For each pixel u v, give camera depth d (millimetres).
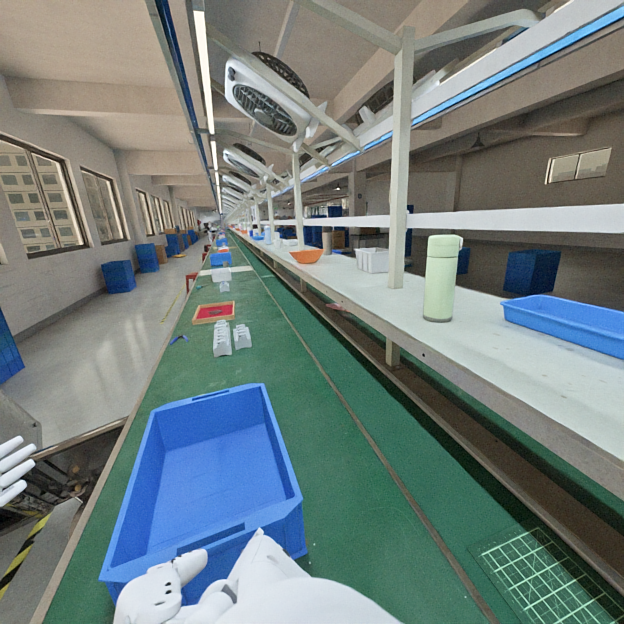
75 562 519
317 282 1178
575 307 635
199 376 1131
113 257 6898
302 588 73
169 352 1361
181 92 1050
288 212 40469
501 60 572
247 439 774
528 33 519
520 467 645
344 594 69
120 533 433
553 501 567
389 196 16814
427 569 480
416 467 673
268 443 756
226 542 412
